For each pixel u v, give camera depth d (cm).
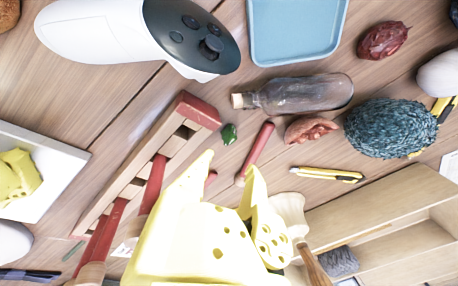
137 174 18.0
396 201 27.4
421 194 26.2
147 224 8.7
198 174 11.6
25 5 11.9
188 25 10.5
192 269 6.3
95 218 21.5
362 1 14.4
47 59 13.9
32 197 20.5
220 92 17.5
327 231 30.1
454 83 16.1
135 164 17.2
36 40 13.1
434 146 27.6
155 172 15.0
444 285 121.7
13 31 12.6
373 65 18.0
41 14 10.1
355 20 15.2
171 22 10.0
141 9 9.5
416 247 41.6
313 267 22.7
